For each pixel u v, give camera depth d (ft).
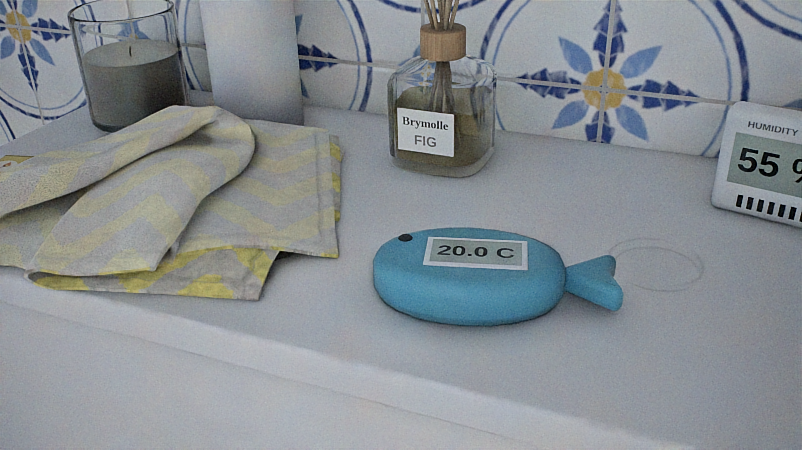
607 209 1.624
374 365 1.205
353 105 2.159
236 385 1.404
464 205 1.654
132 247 1.396
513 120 1.996
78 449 1.714
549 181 1.743
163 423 1.545
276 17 1.845
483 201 1.668
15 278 1.451
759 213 1.561
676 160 1.823
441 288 1.247
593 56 1.844
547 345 1.237
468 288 1.241
